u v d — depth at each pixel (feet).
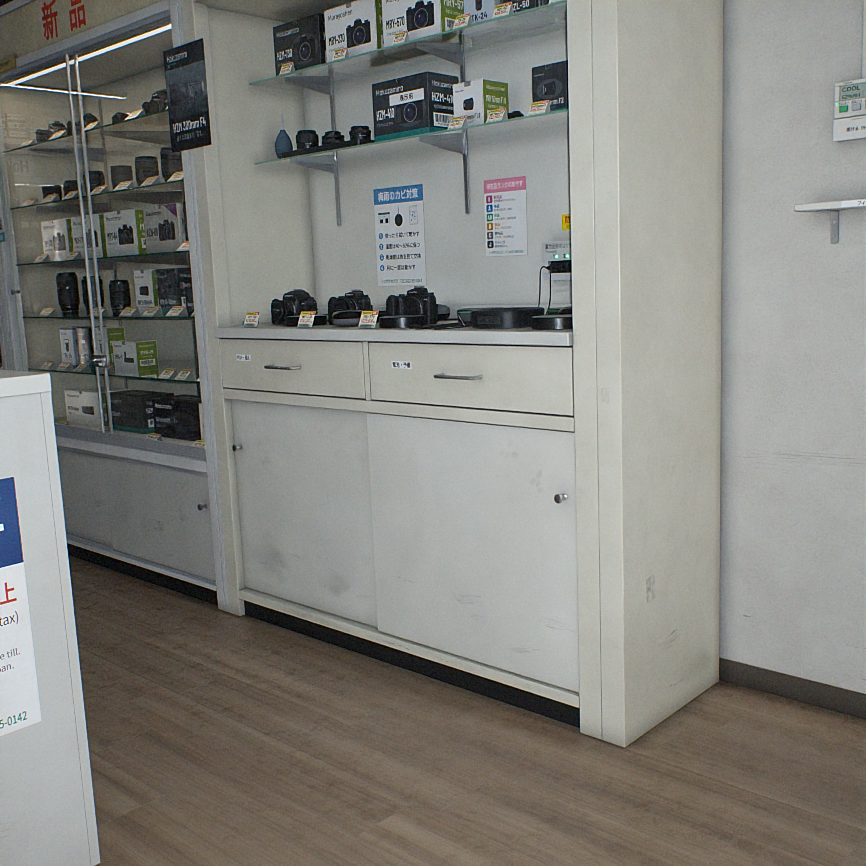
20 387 5.153
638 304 6.762
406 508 8.339
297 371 9.008
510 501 7.542
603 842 5.958
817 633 7.567
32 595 5.305
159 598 10.937
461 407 7.754
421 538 8.269
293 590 9.683
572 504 7.145
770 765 6.782
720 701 7.799
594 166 6.569
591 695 7.243
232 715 7.913
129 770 7.086
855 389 7.101
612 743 7.179
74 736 5.553
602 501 6.922
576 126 6.617
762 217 7.380
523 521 7.483
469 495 7.824
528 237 8.751
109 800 6.684
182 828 6.303
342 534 9.046
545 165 8.516
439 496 8.052
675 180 6.997
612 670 7.079
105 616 10.415
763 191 7.346
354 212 10.211
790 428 7.473
